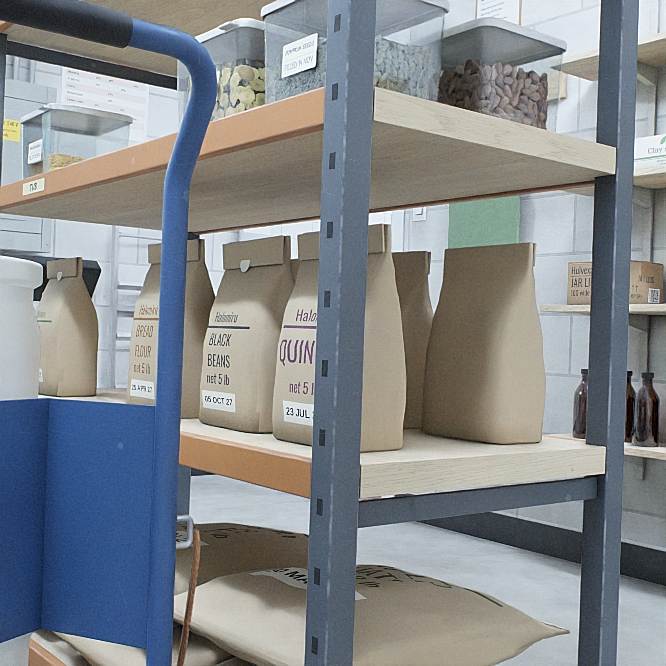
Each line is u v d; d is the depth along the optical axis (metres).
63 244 4.142
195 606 1.293
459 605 1.319
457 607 1.312
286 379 1.226
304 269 1.278
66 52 2.134
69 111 1.909
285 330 1.244
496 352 1.296
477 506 1.180
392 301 1.169
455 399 1.344
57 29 0.836
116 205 1.851
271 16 1.287
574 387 3.062
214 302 1.449
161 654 0.986
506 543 3.262
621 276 1.330
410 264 1.509
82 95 4.183
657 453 2.551
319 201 1.695
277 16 1.292
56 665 1.608
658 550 2.797
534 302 1.318
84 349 1.898
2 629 1.006
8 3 0.799
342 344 1.022
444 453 1.172
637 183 2.753
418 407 1.487
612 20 1.335
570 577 2.836
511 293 1.312
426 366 1.402
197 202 1.766
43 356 1.887
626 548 2.884
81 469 1.040
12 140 3.873
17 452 1.019
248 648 1.171
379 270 1.155
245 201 1.729
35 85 3.933
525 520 3.199
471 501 1.174
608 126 1.335
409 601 1.285
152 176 1.485
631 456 2.804
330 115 1.040
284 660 1.118
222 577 1.368
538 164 1.269
